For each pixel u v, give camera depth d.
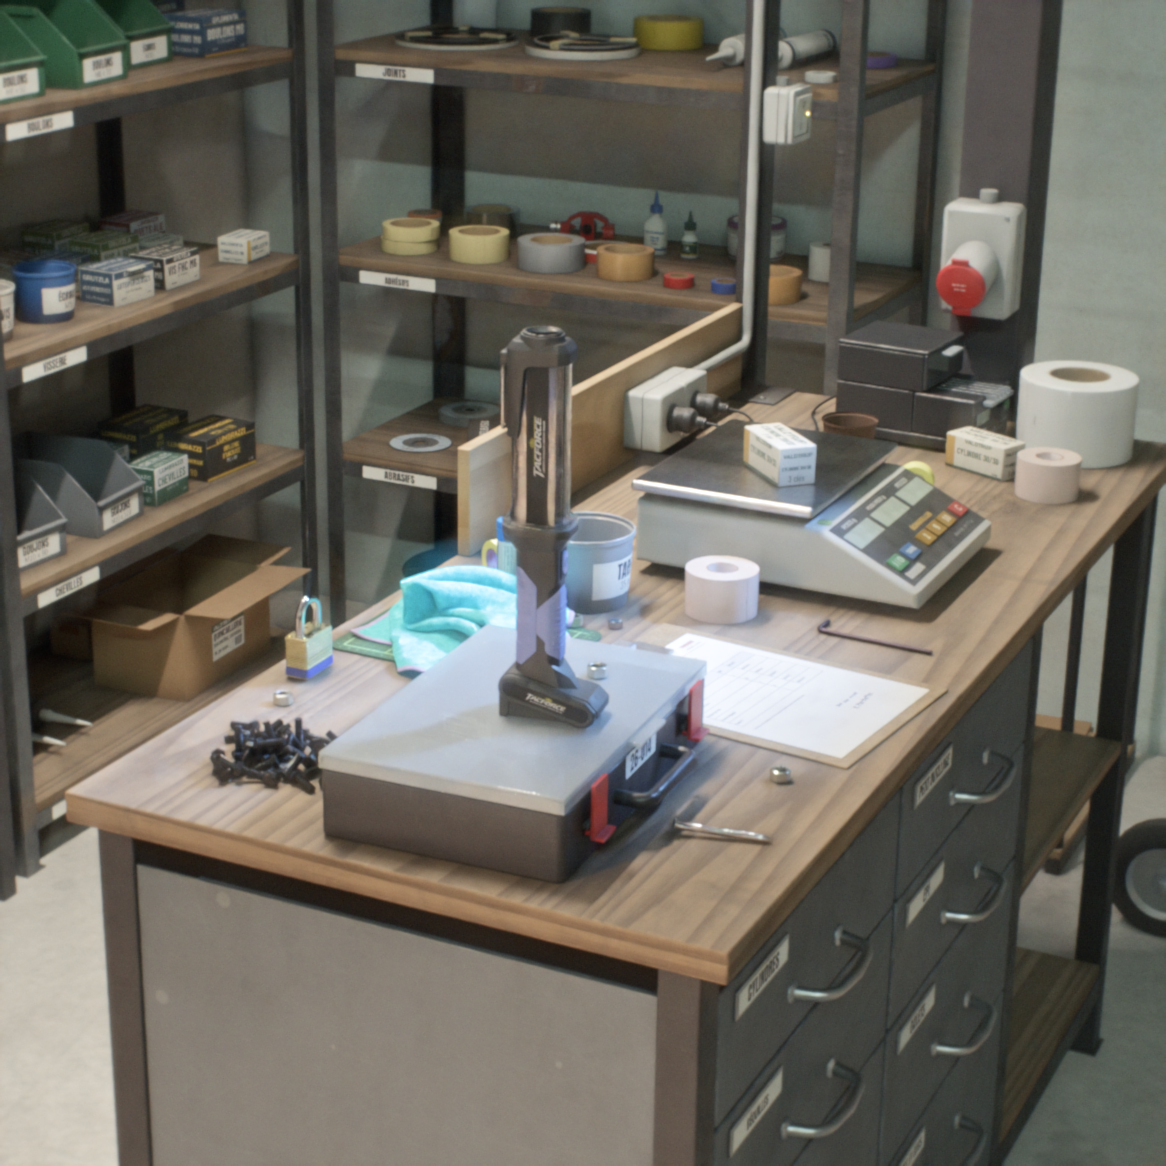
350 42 4.426
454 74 4.247
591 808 2.008
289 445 5.201
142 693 4.432
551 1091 2.042
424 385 5.002
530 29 4.536
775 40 3.301
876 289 4.269
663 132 4.592
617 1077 2.007
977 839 2.681
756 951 2.052
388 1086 2.122
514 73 4.195
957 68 4.302
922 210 4.405
